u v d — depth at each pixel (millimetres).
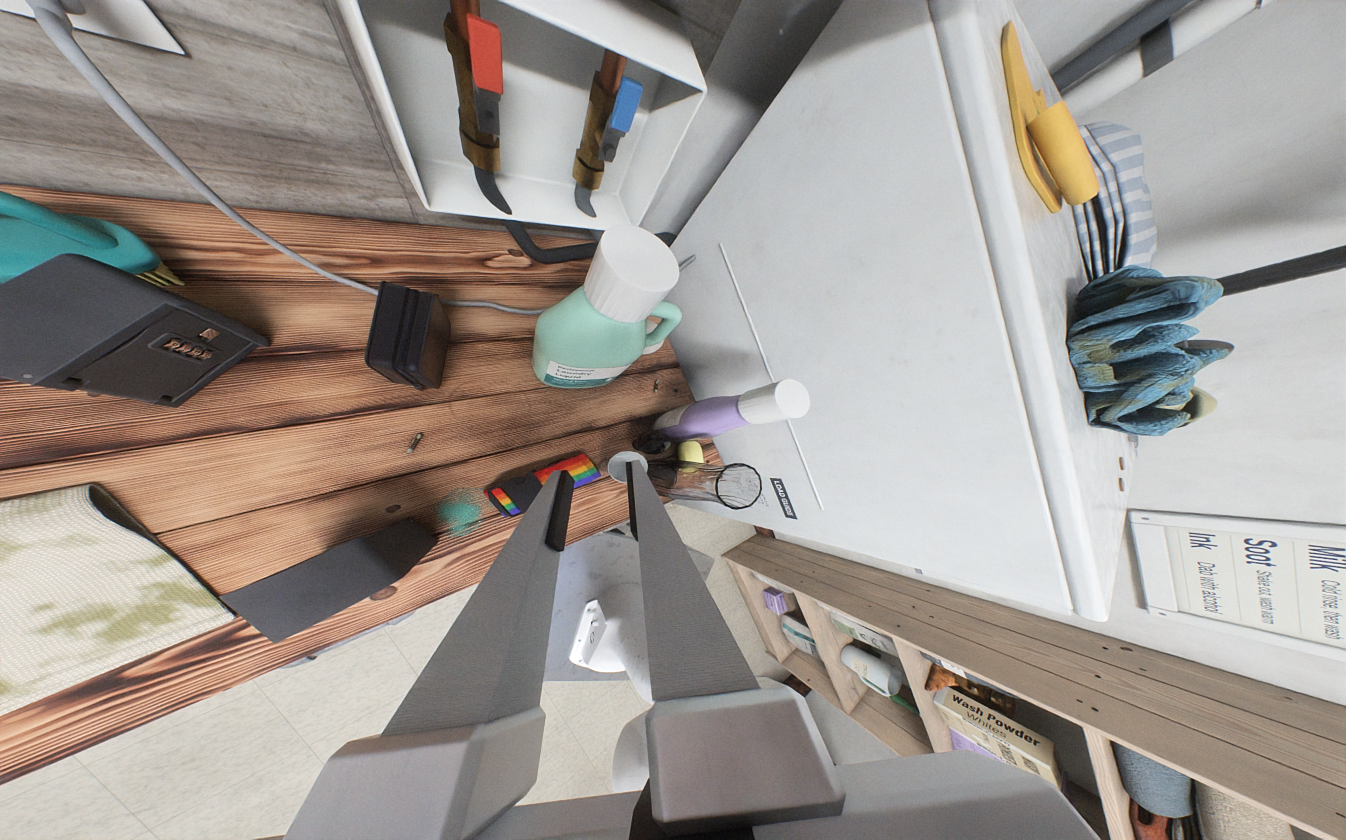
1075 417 238
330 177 275
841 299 293
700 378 529
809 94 244
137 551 233
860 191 246
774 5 241
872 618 961
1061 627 778
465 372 355
